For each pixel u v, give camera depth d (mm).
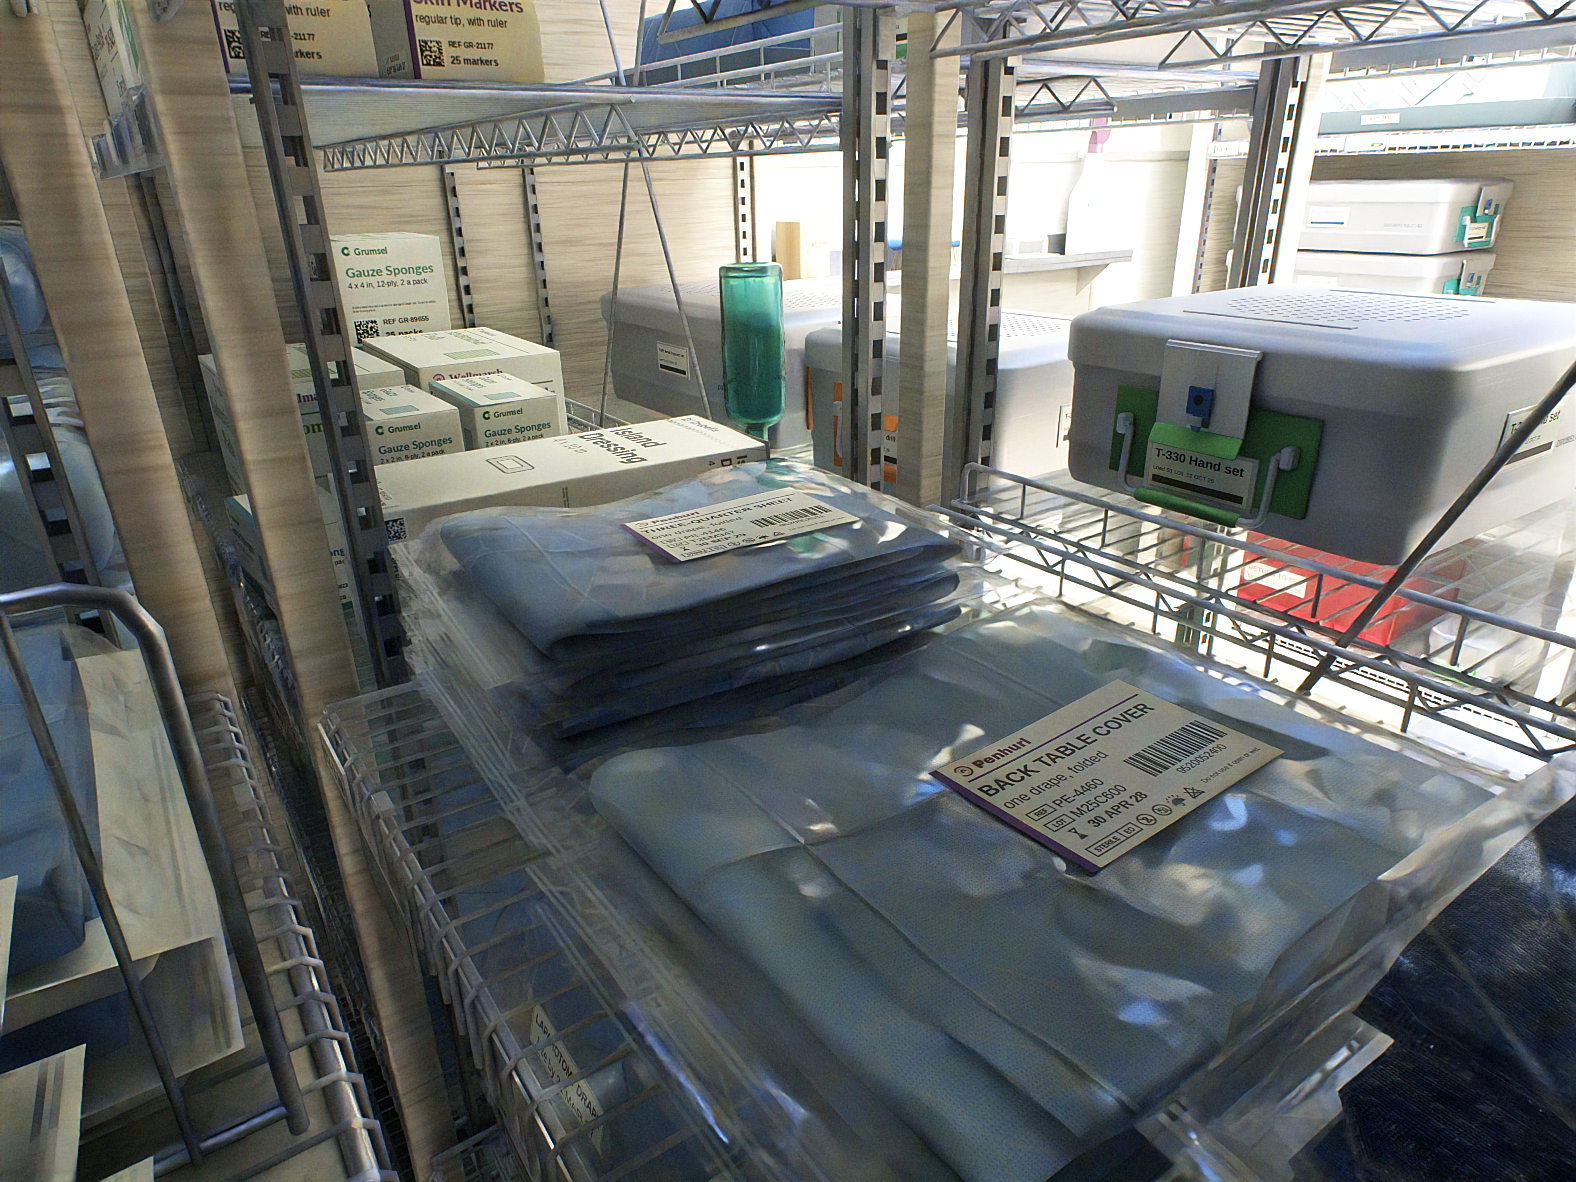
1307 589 2251
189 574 485
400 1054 644
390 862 431
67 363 433
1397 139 1854
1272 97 873
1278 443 619
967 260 733
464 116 734
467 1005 343
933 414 733
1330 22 765
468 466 691
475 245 1375
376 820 442
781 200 1772
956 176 1978
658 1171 455
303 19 482
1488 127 1769
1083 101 1067
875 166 635
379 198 1289
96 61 1044
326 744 506
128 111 535
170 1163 243
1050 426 912
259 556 753
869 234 650
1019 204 2097
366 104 601
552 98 543
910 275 701
